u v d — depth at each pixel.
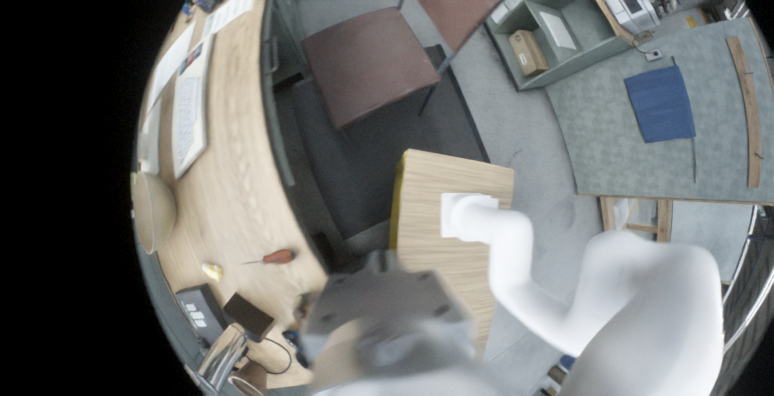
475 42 1.228
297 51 0.556
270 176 0.236
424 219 0.525
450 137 1.161
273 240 0.236
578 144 1.457
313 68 0.438
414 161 0.512
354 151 0.934
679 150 0.715
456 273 0.566
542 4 0.876
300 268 0.258
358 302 0.088
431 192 0.533
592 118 1.236
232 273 0.178
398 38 0.551
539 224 1.485
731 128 0.321
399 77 0.565
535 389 1.726
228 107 0.173
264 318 0.191
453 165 0.558
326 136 0.863
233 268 0.181
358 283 0.109
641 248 0.132
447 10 0.389
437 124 1.125
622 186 1.219
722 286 2.382
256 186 0.222
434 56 1.100
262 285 0.214
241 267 0.193
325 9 0.748
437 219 0.540
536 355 1.618
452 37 0.444
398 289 0.110
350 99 0.504
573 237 1.701
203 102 0.121
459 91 1.178
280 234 0.244
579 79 1.169
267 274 0.223
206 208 0.152
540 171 1.478
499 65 1.315
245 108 0.197
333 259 0.800
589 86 1.129
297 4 0.632
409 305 0.094
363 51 0.505
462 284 0.575
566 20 0.984
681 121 0.595
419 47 0.586
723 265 0.516
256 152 0.219
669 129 0.689
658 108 0.698
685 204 0.889
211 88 0.133
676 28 1.830
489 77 1.277
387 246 1.017
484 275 0.608
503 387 1.451
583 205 1.759
